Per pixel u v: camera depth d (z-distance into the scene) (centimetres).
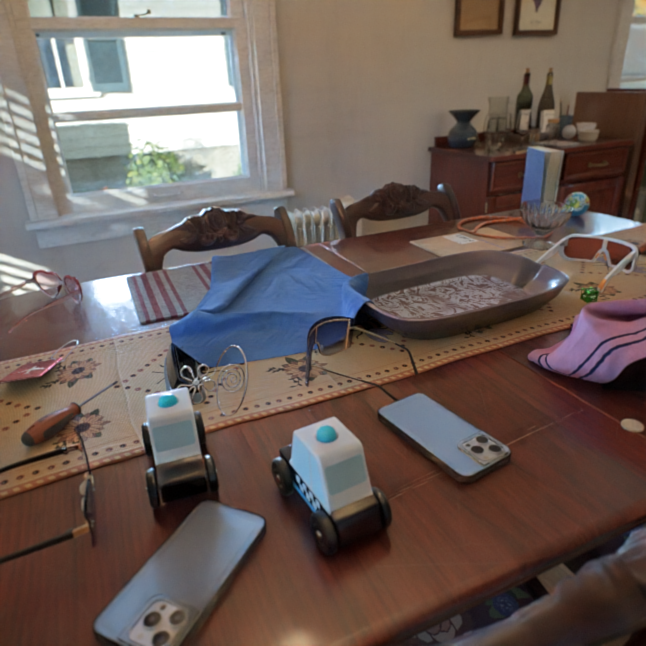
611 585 33.0
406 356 78.6
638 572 33.8
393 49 239.0
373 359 78.3
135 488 55.7
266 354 80.6
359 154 250.9
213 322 87.0
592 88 294.0
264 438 62.5
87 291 109.2
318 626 41.0
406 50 241.7
